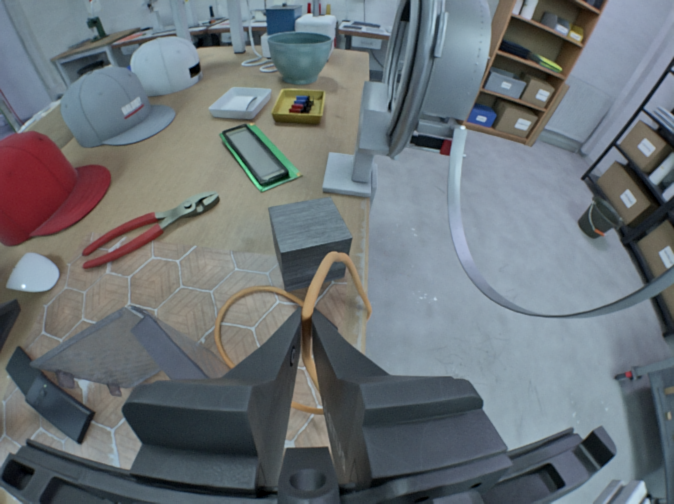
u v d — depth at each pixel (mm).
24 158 227
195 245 283
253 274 263
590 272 1359
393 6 1650
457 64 160
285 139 417
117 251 256
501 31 1456
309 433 185
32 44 1268
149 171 358
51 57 1528
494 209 1607
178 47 479
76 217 291
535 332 1114
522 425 868
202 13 1757
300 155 392
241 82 570
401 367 1011
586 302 1225
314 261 223
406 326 1114
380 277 1251
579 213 1705
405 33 257
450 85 172
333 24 639
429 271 1288
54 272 237
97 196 317
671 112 1139
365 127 240
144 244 273
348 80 603
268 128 436
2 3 824
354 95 545
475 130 2257
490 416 897
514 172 1910
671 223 1144
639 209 1413
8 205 221
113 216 302
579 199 1823
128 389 188
